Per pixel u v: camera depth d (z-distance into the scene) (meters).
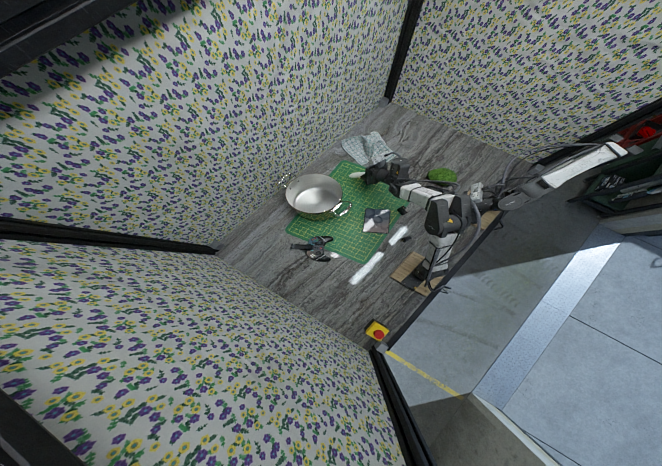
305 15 0.381
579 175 1.788
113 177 0.345
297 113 0.560
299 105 0.543
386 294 0.705
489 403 1.378
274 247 0.750
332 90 0.597
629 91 0.514
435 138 0.858
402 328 0.681
